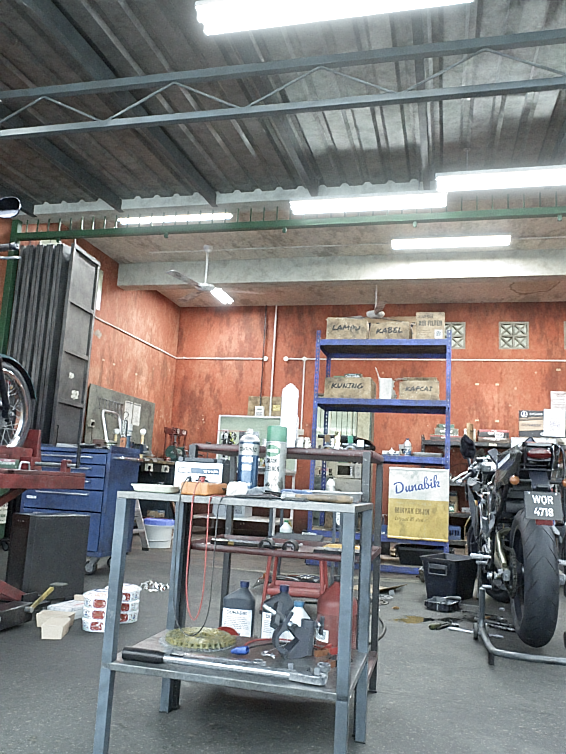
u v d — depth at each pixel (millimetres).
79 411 6348
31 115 4427
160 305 9554
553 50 3489
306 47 3554
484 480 4135
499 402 8852
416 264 7361
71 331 6152
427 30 3369
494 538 3516
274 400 9621
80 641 2695
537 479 2845
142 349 9004
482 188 5095
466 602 4189
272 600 2235
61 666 2336
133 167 5189
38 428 5869
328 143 4705
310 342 9653
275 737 1794
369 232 6855
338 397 5875
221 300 9465
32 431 3507
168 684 1943
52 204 6066
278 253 7634
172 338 9993
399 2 2814
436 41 3498
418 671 2528
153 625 3057
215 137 4637
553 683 2466
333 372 9490
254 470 1944
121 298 8398
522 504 3319
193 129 4526
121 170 5256
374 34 3419
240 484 1651
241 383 9809
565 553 5187
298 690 1474
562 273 6954
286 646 1753
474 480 4263
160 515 8237
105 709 1576
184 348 10138
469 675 2511
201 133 4579
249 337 9903
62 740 1695
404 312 9383
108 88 3778
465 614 3772
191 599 3765
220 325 10054
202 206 5719
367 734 1853
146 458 7742
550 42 3193
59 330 6080
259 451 2062
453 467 8856
